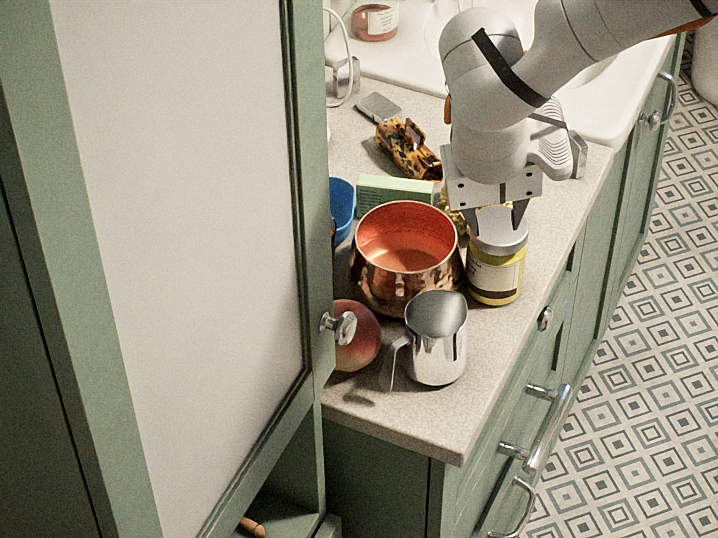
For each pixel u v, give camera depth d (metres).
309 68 1.063
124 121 0.832
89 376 0.877
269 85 1.022
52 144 0.748
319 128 1.124
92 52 0.771
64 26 0.735
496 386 1.525
